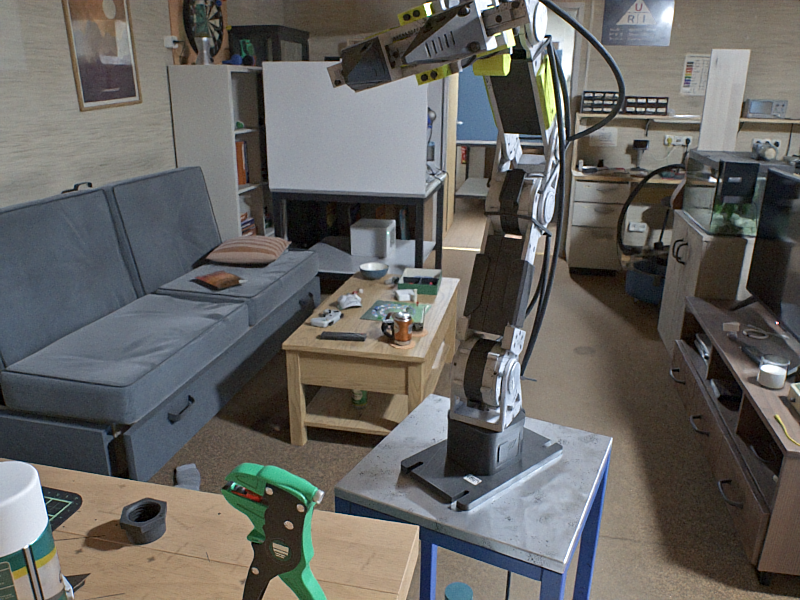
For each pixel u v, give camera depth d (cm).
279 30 419.9
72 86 291.3
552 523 76.0
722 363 240.2
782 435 165.7
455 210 726.0
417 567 185.3
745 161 257.5
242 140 405.9
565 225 522.9
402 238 514.6
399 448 91.7
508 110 78.0
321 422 245.3
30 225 239.5
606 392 293.9
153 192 318.5
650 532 200.3
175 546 64.0
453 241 579.7
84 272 267.5
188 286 303.0
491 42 50.1
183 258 338.3
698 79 466.7
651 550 192.4
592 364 323.8
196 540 64.9
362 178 374.8
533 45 69.3
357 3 502.7
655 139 486.8
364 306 273.7
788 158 456.0
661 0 455.2
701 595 174.7
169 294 292.2
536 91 73.4
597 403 283.6
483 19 49.3
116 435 215.3
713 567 185.2
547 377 308.9
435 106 446.4
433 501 80.0
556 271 488.2
